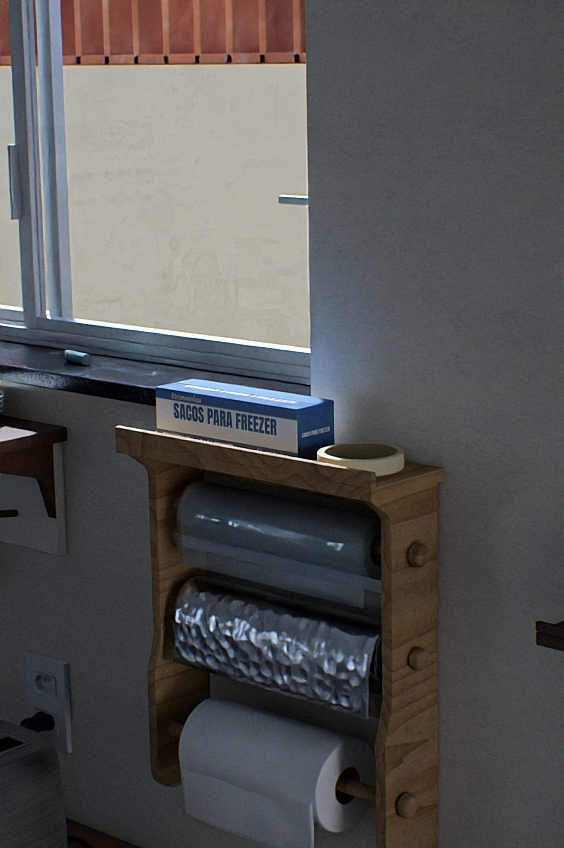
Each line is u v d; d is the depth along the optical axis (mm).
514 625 1912
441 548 1961
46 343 2507
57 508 2357
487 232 1854
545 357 1831
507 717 1937
